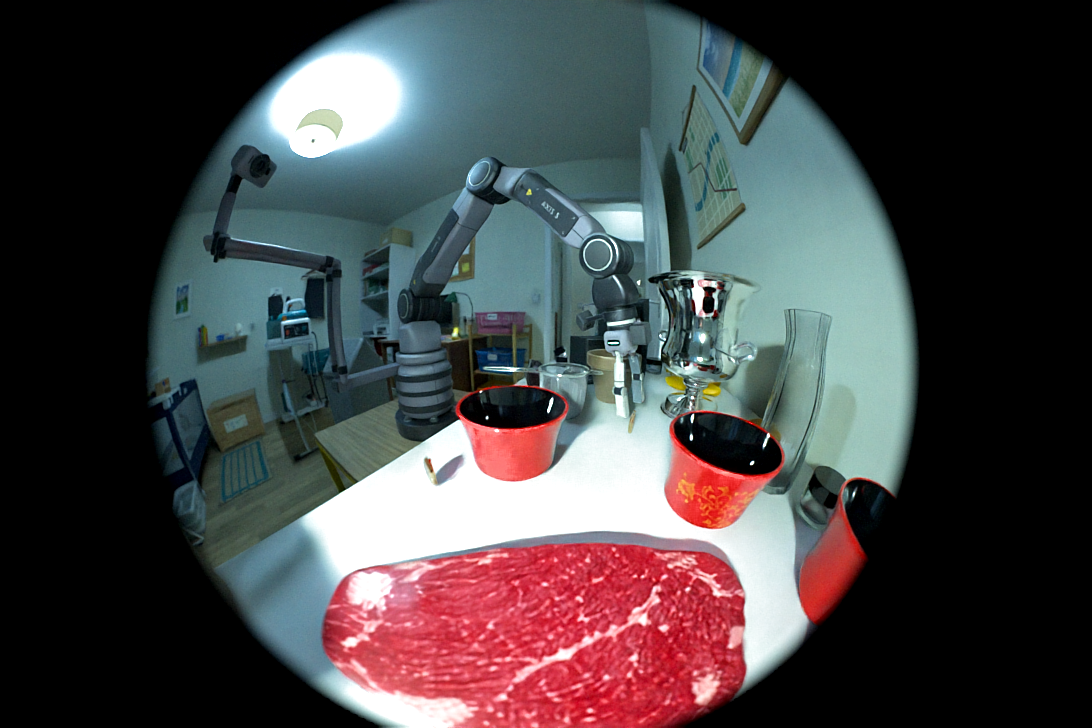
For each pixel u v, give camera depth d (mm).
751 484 87
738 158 220
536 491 203
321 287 1828
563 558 114
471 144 1229
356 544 106
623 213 2476
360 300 2484
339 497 148
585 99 717
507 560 112
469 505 179
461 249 421
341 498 148
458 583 90
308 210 1318
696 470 121
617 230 2576
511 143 1267
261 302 1128
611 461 247
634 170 1339
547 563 110
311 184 944
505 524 160
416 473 215
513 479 203
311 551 76
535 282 1934
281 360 1487
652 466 227
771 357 286
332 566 75
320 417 1669
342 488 491
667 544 121
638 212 2392
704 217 551
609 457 256
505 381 2200
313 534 93
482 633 58
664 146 738
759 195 213
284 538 69
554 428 198
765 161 137
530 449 194
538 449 199
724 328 239
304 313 969
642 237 2471
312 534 92
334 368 352
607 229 2624
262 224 821
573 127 1037
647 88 481
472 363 1930
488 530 152
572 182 1577
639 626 54
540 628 63
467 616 68
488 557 114
